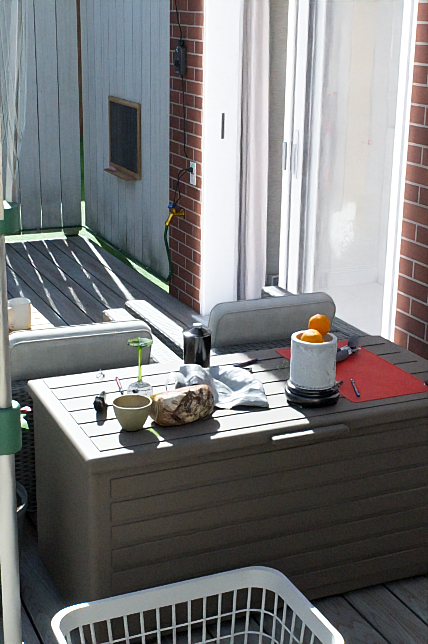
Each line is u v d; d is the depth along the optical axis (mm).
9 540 2235
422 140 3552
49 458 2860
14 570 2261
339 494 2820
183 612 2717
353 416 2751
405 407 2815
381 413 2783
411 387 2943
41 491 2993
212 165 5296
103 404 2750
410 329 3739
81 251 6876
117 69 6327
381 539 2926
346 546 2881
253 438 2636
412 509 2946
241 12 5145
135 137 6138
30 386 2935
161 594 2477
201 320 5446
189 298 5654
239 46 5190
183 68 5339
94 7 6598
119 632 2653
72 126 7072
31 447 3104
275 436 2648
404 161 3679
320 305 3532
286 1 5512
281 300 3489
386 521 2915
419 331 3688
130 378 2991
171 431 2623
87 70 6871
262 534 2752
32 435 3094
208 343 3008
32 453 3110
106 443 2547
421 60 3510
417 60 3531
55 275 6276
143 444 2551
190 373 2789
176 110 5536
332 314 3574
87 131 7016
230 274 5514
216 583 2534
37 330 3125
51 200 7156
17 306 3960
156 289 6010
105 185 6786
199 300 5526
